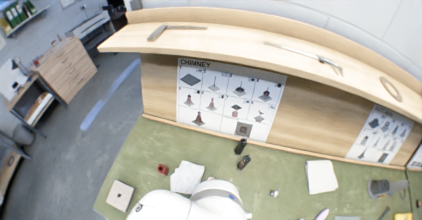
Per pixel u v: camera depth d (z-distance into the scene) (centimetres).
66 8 169.5
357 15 23.8
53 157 134.2
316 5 27.9
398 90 23.4
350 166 47.8
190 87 56.4
